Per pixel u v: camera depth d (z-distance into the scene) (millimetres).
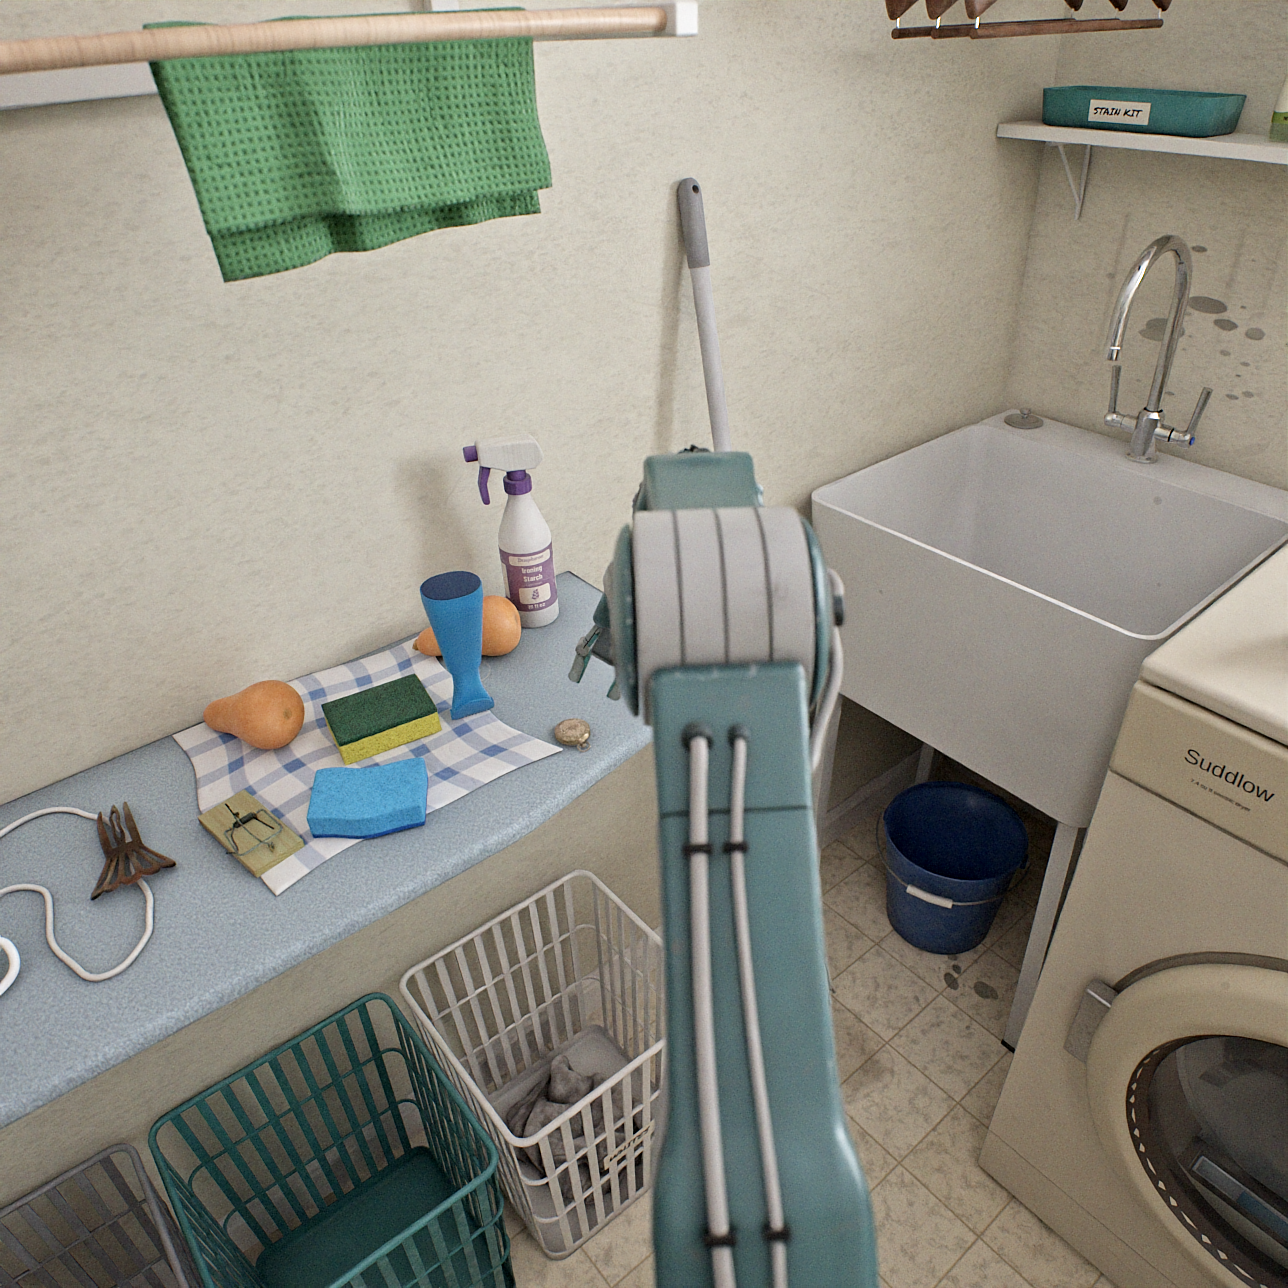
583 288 1061
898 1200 1395
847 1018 1664
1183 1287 1151
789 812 375
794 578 390
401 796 827
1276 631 906
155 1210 1032
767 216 1190
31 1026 670
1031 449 1594
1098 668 1141
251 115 557
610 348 1121
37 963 718
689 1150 337
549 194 985
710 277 1173
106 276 759
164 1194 1225
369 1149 1393
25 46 415
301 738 943
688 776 379
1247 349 1385
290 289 859
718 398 1178
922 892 1646
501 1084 1541
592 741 928
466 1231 1099
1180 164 1357
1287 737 792
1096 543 1558
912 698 1434
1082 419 1641
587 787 893
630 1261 1338
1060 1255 1316
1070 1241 1306
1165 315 1461
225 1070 1204
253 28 471
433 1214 1028
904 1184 1415
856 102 1205
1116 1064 1035
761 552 395
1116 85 1381
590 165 1001
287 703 907
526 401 1077
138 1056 1105
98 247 746
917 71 1251
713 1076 340
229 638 964
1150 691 880
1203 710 850
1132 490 1479
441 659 1056
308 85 560
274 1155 1332
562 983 1541
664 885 370
